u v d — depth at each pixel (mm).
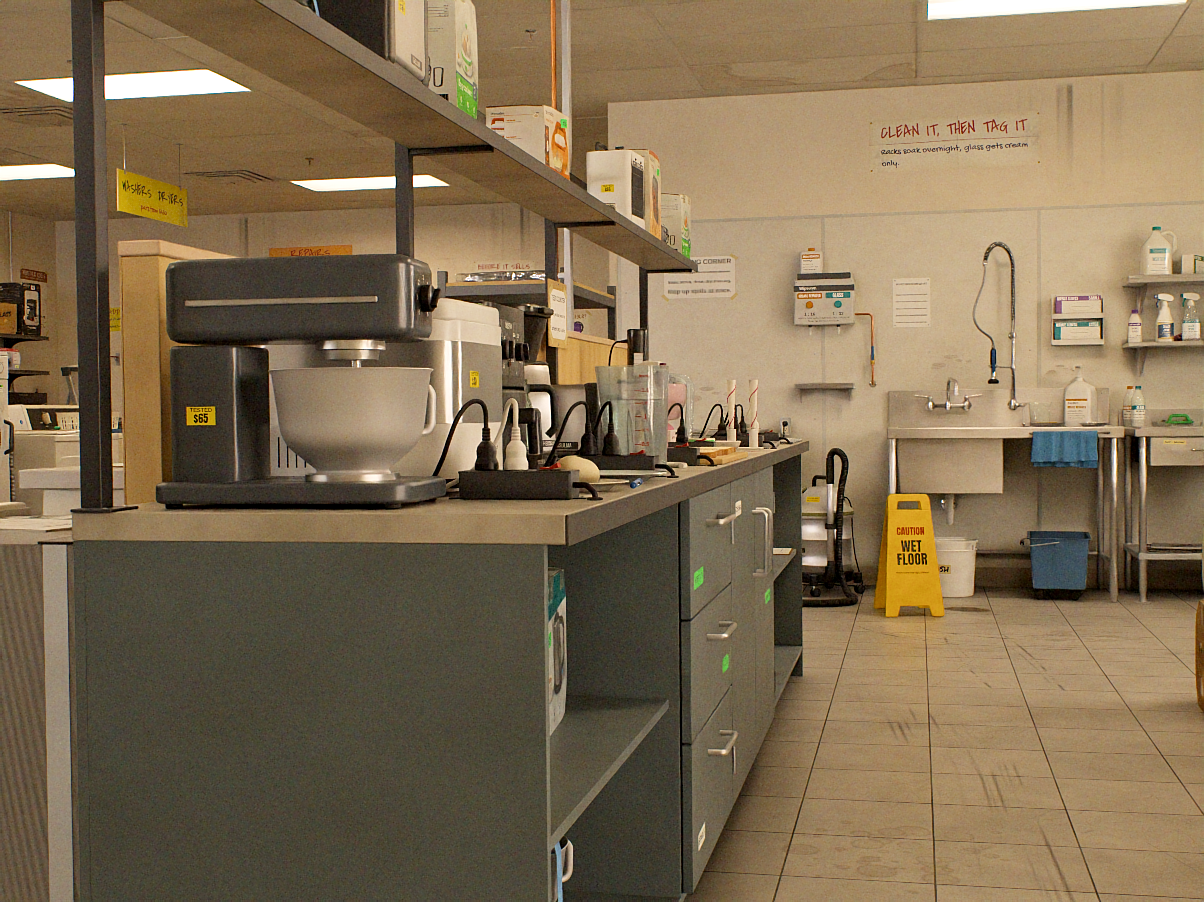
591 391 3302
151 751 1869
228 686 1844
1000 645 6353
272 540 1826
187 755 1858
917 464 7939
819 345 8602
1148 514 8247
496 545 1766
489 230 13041
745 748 3593
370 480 1916
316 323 1900
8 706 2254
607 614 2765
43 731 2242
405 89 2450
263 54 2233
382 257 1889
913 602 7253
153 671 1865
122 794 1879
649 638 2749
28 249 13501
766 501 4123
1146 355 8226
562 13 4755
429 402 2056
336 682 1814
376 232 13261
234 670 1842
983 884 3177
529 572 1759
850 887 3166
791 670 5186
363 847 1812
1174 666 5799
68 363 13937
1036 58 7839
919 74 8160
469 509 1852
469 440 2184
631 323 8831
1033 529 8378
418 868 1798
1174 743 4481
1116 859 3342
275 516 1825
